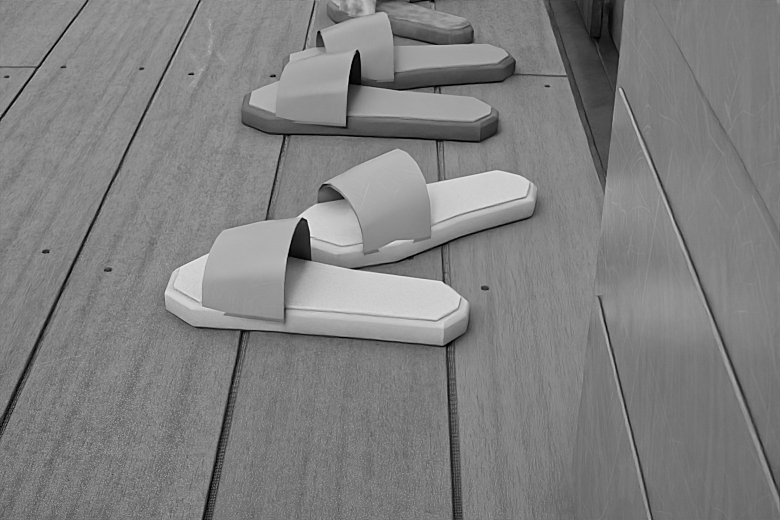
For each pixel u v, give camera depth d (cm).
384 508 76.3
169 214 109.7
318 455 80.8
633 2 60.6
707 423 43.5
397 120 123.9
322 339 92.8
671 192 51.6
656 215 53.3
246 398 86.0
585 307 97.6
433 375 89.0
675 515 48.9
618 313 63.3
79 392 86.0
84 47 147.0
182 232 106.9
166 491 77.1
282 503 76.5
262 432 82.7
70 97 133.1
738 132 40.5
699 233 46.6
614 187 63.9
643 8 58.0
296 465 79.8
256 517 75.3
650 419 54.5
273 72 140.4
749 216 39.9
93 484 77.4
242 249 92.0
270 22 155.7
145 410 84.5
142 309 95.8
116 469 78.8
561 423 84.4
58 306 96.7
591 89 138.9
